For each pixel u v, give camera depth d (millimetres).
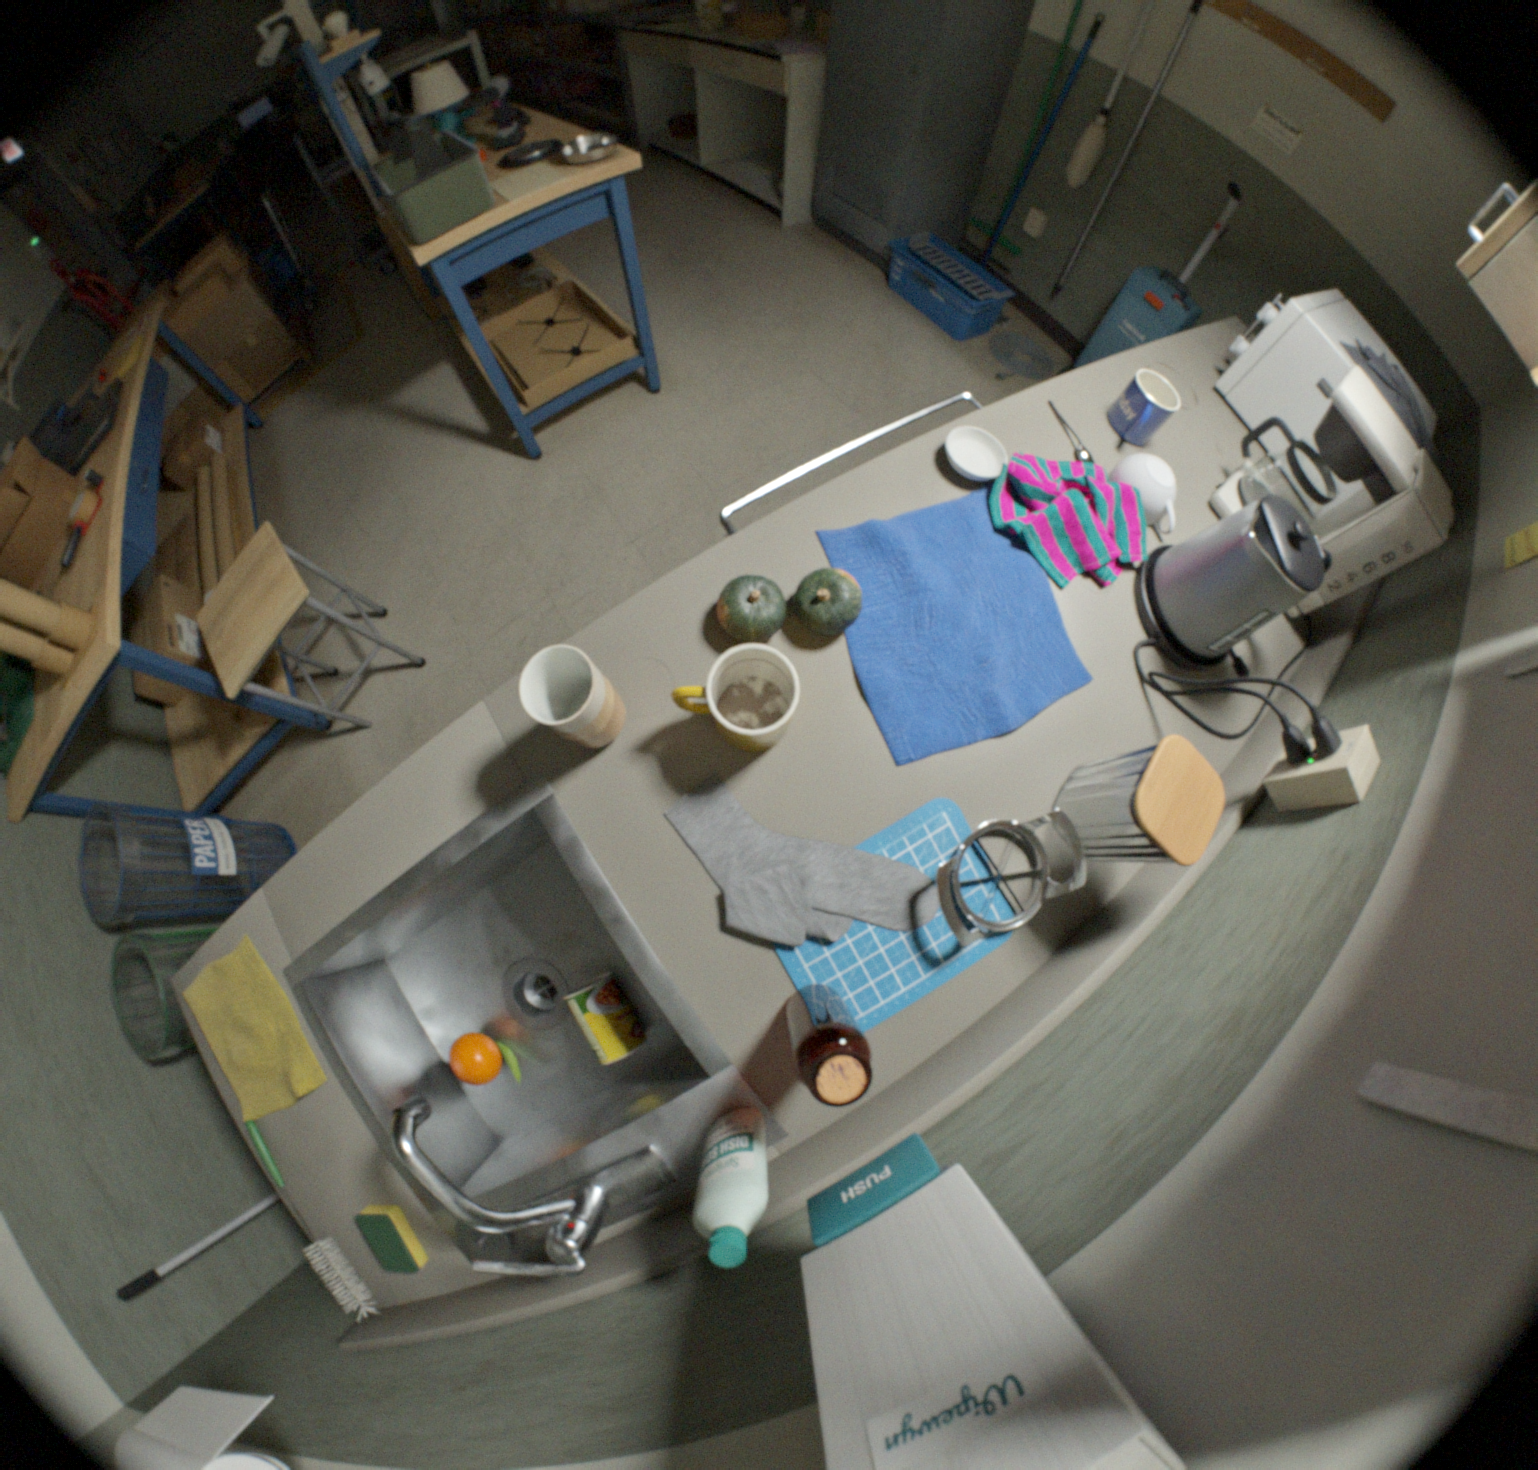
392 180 720
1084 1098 328
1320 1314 68
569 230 976
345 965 589
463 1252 456
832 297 1801
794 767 563
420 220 695
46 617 481
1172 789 397
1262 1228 131
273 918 527
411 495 1635
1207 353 708
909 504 617
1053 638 588
